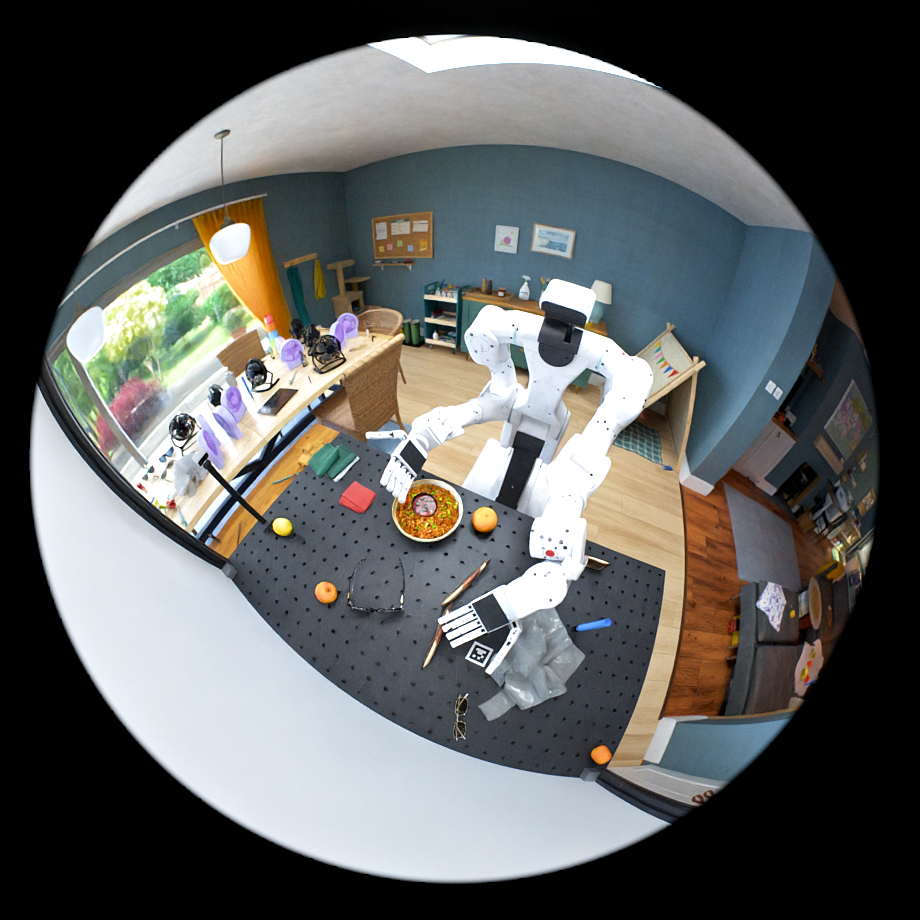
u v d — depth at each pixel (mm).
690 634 991
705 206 685
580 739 339
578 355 593
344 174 1708
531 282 2249
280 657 394
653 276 1561
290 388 1320
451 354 3029
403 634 561
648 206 1065
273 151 586
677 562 1361
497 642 553
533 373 711
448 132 937
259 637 407
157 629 131
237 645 297
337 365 1447
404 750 281
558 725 382
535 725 390
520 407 843
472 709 432
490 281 2255
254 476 1483
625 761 507
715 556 1334
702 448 1610
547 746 341
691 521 1572
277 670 329
